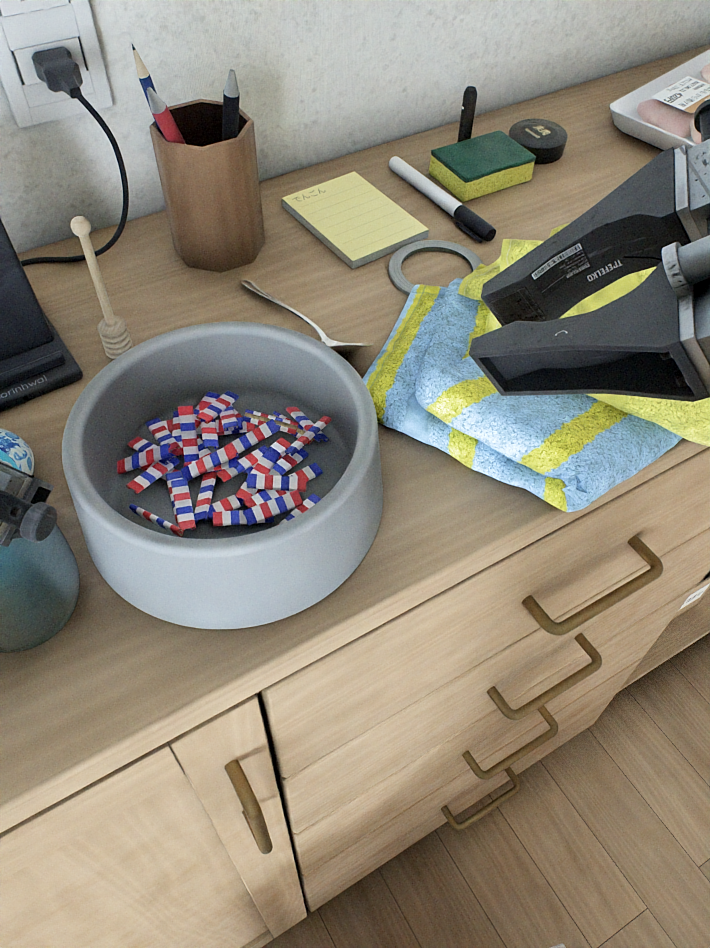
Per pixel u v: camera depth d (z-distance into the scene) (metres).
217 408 0.474
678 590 0.830
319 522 0.379
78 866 0.478
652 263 0.287
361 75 0.689
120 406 0.456
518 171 0.691
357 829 0.822
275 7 0.607
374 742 0.616
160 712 0.388
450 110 0.770
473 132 0.762
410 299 0.587
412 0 0.664
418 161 0.727
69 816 0.402
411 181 0.692
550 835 1.196
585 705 1.048
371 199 0.670
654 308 0.234
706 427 0.471
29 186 0.603
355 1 0.638
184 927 0.744
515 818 1.211
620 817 1.214
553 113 0.788
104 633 0.415
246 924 0.899
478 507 0.471
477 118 0.780
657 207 0.266
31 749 0.376
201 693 0.394
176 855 0.569
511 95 0.798
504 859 1.174
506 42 0.748
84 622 0.419
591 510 0.508
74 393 0.530
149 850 0.529
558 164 0.725
